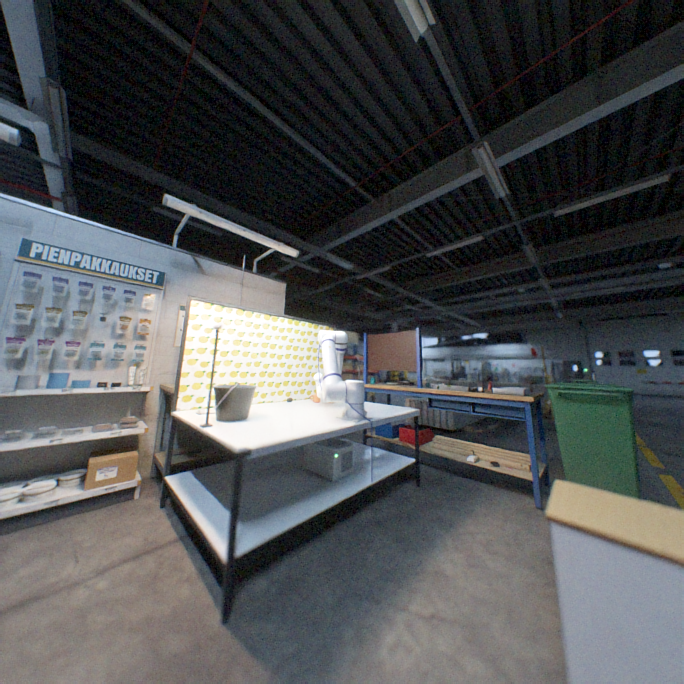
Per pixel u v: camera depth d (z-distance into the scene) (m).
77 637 1.003
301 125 4.725
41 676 0.876
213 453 2.496
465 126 4.766
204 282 3.026
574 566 0.874
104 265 2.344
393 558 1.466
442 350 24.975
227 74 3.991
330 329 3.529
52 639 0.994
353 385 1.943
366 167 5.669
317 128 4.907
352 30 3.409
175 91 4.262
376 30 3.378
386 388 3.206
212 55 3.693
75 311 2.101
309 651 0.974
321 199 6.776
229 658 0.944
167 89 4.190
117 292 2.405
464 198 6.440
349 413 1.899
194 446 2.698
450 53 3.603
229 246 9.660
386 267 7.894
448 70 2.780
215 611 1.124
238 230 2.695
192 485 1.825
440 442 2.848
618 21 3.257
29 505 1.652
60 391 1.880
